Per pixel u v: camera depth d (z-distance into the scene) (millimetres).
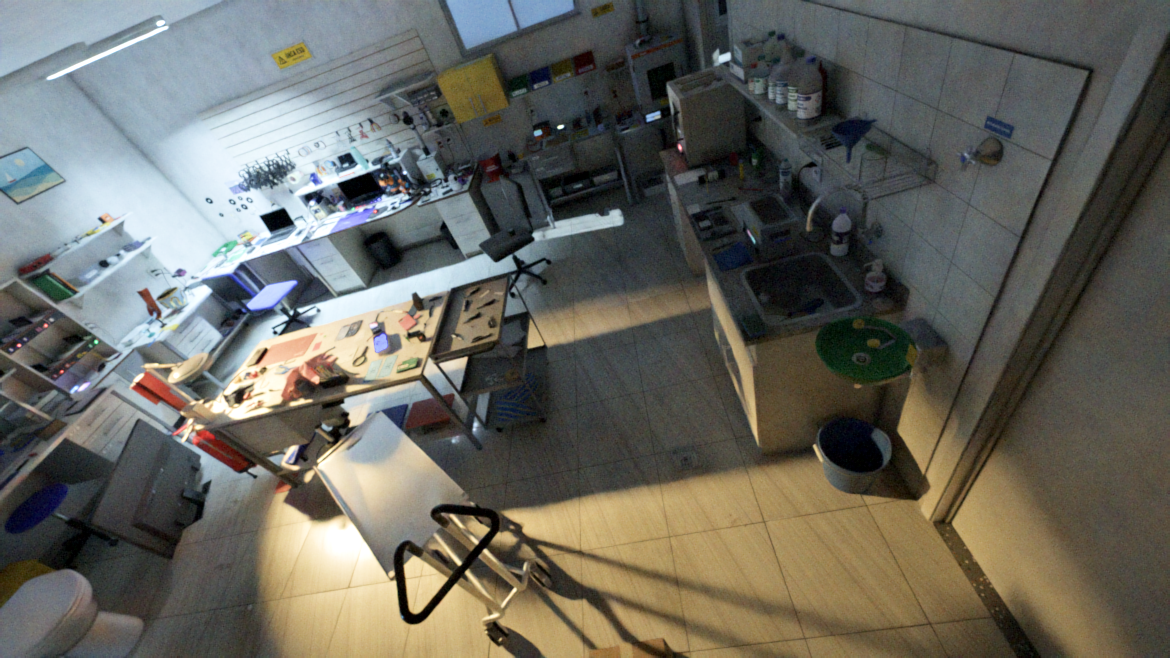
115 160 4385
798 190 2124
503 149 4760
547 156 4273
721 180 2689
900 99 1369
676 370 2861
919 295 1527
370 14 3936
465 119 4317
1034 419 1260
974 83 1084
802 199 2296
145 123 4467
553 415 2891
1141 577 1058
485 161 4428
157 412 3922
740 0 2504
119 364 3738
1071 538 1236
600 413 2789
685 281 3488
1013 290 1137
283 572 2624
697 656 1765
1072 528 1224
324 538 2715
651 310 3358
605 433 2668
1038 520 1343
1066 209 934
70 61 3213
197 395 4441
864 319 1610
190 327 4148
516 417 2793
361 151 4705
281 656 2260
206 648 2414
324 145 4570
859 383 1476
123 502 2777
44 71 3249
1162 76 734
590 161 4879
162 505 2981
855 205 1805
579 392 2969
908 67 1299
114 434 3322
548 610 2049
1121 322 956
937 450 1678
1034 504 1343
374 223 5201
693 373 2803
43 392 3362
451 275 4706
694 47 3931
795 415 2057
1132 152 819
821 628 1716
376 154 4731
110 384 3370
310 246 4698
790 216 1907
